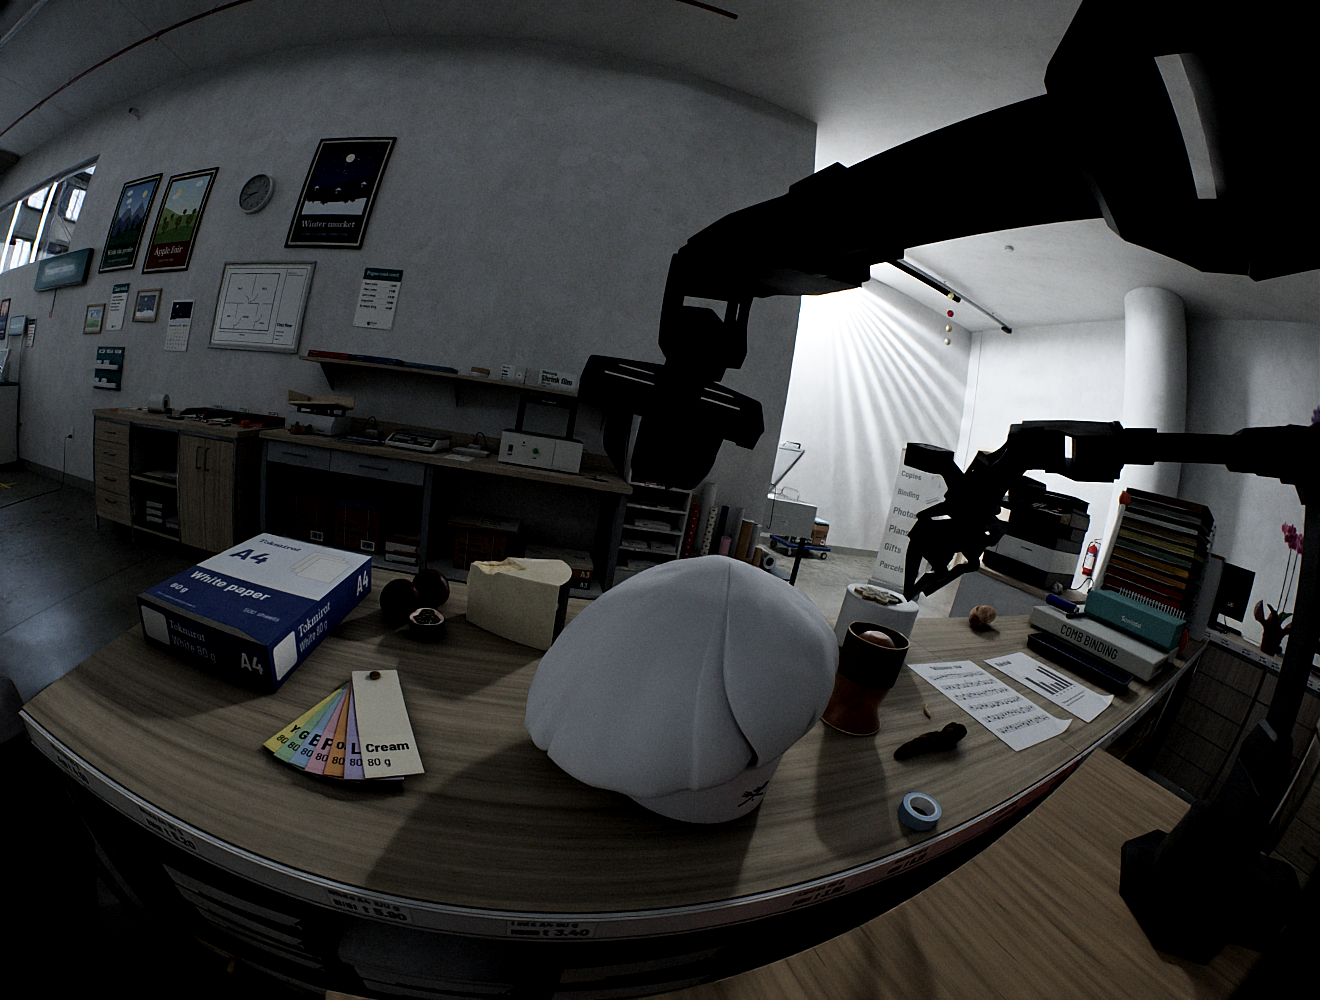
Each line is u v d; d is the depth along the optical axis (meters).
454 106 2.382
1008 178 0.082
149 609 0.312
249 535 2.219
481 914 0.210
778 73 2.363
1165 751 0.939
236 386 2.462
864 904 0.476
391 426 2.739
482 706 0.450
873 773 0.409
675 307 0.281
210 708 0.287
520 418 2.550
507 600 0.609
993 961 0.125
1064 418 4.366
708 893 0.255
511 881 0.243
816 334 5.678
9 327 1.401
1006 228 0.107
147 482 2.011
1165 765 0.900
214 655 0.334
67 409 1.987
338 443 2.111
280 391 2.550
